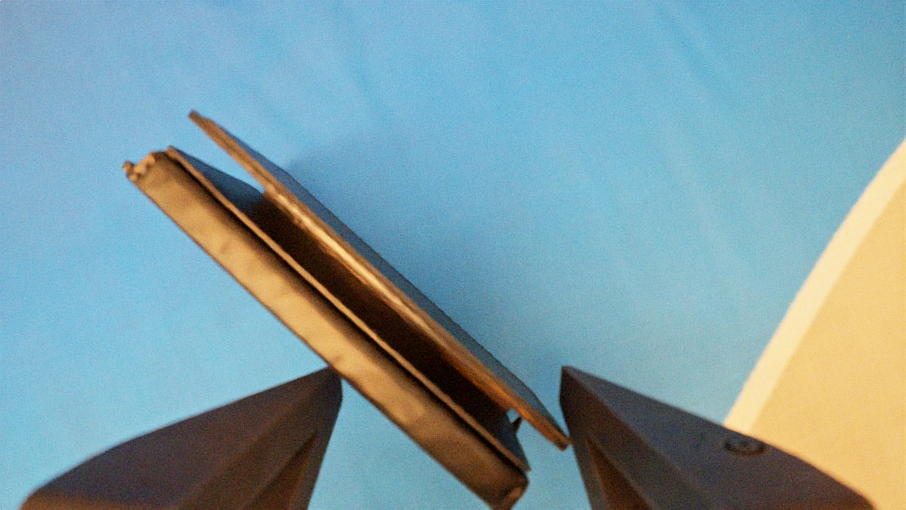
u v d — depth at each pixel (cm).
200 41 19.4
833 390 18.9
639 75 19.3
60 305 19.0
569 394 13.5
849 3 19.4
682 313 19.0
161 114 19.3
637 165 19.2
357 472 18.8
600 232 19.1
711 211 19.1
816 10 19.4
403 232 19.1
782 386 18.9
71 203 19.2
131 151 19.2
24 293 19.0
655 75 19.3
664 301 19.0
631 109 19.3
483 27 19.4
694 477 7.9
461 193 19.2
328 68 19.3
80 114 19.3
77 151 19.2
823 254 19.1
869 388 18.9
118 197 19.2
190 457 8.4
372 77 19.3
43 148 19.2
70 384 18.9
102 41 19.4
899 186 19.2
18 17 19.4
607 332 19.0
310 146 19.2
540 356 18.9
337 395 14.0
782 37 19.4
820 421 18.8
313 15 19.4
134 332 19.0
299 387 12.1
